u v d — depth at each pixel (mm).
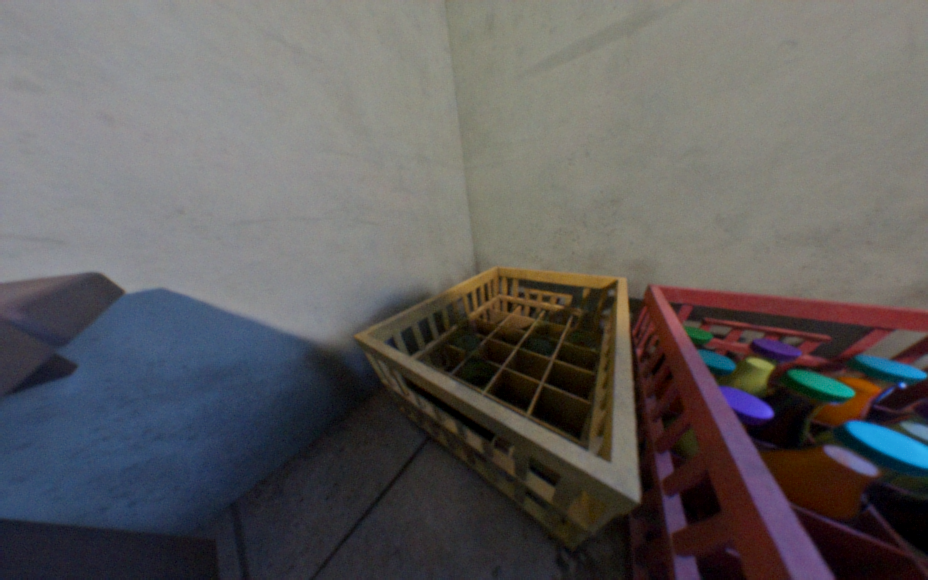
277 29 208
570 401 287
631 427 130
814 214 257
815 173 243
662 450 190
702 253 333
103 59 147
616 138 321
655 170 315
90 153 150
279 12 207
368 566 209
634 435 125
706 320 332
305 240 267
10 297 82
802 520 168
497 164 441
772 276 304
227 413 243
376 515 245
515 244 517
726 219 300
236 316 231
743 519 98
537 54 322
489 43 347
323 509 253
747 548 93
